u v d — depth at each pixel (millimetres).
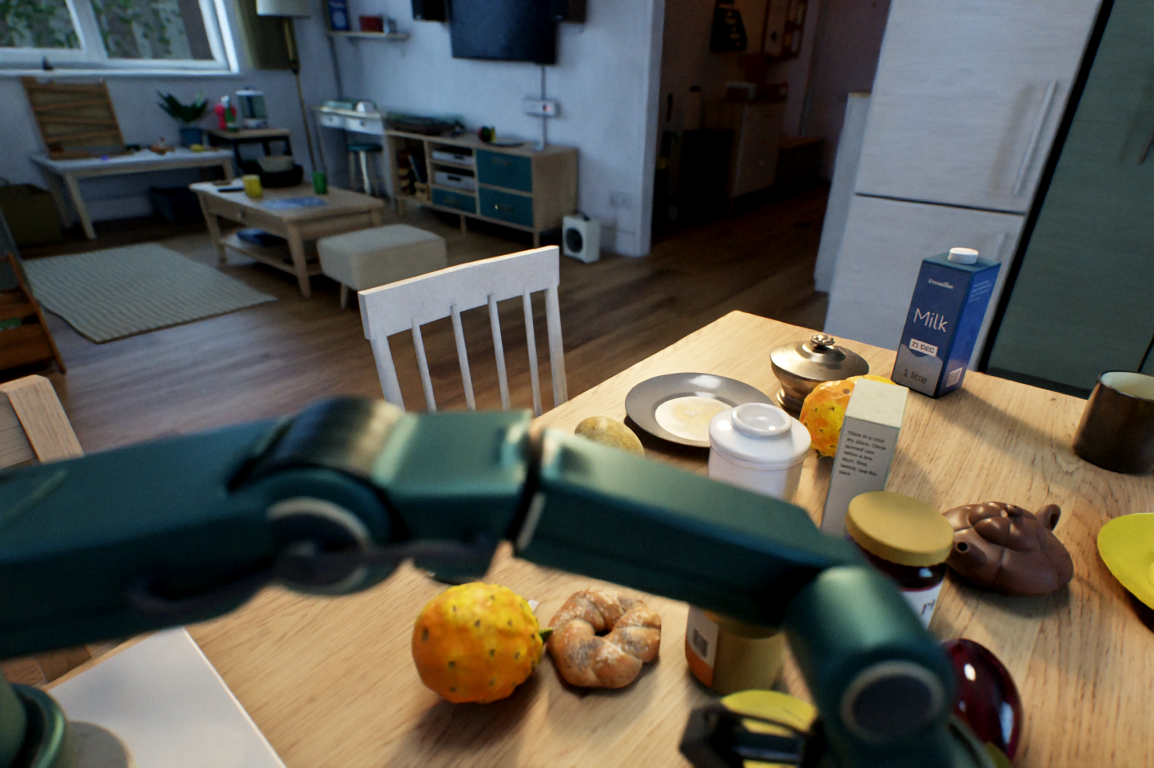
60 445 692
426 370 1048
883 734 217
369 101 5050
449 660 429
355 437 228
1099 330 2318
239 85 5025
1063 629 561
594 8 3797
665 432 802
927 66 2325
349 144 5648
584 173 4248
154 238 4273
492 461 228
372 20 4842
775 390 937
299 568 209
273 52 5018
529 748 452
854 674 211
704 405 882
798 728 275
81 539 212
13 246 2740
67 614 223
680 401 891
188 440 260
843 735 221
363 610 558
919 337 915
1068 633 557
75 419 2265
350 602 565
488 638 439
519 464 226
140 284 3471
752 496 274
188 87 4783
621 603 536
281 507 210
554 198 4161
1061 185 2244
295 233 3219
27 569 214
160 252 3971
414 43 4837
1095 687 512
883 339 2739
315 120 5528
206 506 212
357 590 232
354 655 517
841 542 262
